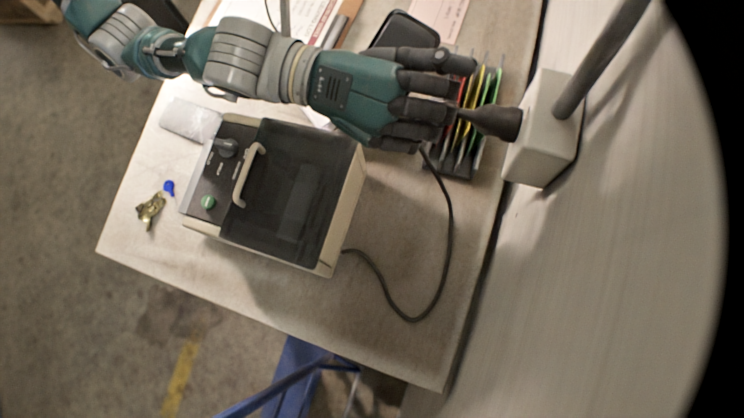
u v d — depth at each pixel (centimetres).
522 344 30.1
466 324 59.3
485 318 47.2
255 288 63.0
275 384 78.0
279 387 77.9
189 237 68.5
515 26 60.3
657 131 17.1
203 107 72.8
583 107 29.9
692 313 11.3
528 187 44.7
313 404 144.2
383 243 58.9
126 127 199.1
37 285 194.2
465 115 36.2
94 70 216.7
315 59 35.0
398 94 30.6
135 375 167.2
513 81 58.6
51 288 191.0
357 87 32.4
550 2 58.2
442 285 54.7
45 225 201.3
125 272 179.9
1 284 202.5
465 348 53.8
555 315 25.1
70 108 215.4
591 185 25.0
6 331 194.5
